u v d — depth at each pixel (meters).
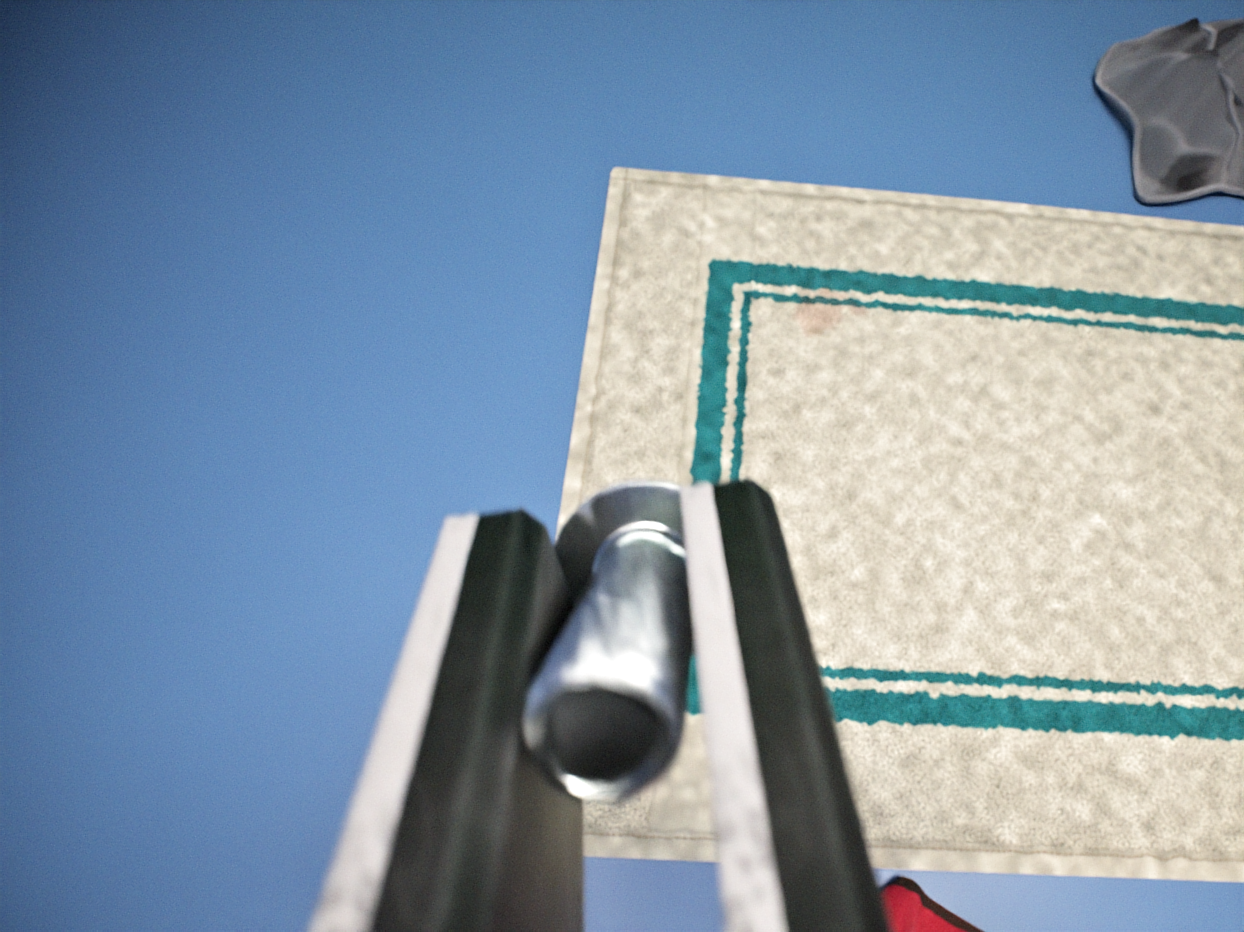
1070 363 0.423
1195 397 0.422
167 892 0.305
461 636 0.059
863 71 0.495
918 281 0.434
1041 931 0.325
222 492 0.363
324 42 0.466
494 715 0.053
